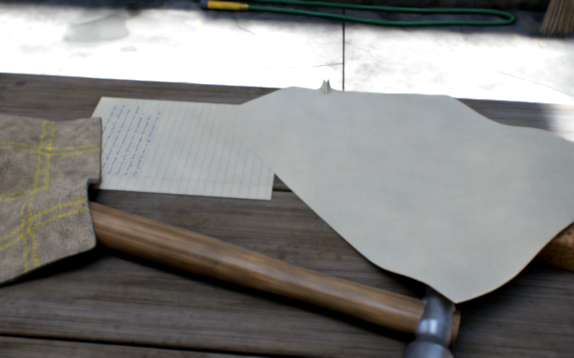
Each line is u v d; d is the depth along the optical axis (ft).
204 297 1.285
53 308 1.259
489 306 1.279
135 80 1.910
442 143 1.683
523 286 1.320
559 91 6.664
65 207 1.352
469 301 1.288
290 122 1.750
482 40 7.494
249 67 6.940
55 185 1.516
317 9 8.055
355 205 1.499
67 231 1.324
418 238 1.414
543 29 7.548
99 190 1.529
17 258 1.321
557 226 1.312
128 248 1.318
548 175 1.450
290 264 1.273
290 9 7.926
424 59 7.132
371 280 1.326
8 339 1.202
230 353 1.203
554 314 1.266
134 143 1.668
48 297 1.279
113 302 1.272
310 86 6.664
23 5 8.015
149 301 1.276
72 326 1.227
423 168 1.606
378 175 1.581
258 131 1.714
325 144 1.679
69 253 1.301
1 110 1.779
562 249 1.308
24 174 1.513
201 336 1.214
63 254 1.300
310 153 1.647
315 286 1.225
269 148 1.657
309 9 8.052
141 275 1.327
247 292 1.297
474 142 1.669
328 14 7.844
